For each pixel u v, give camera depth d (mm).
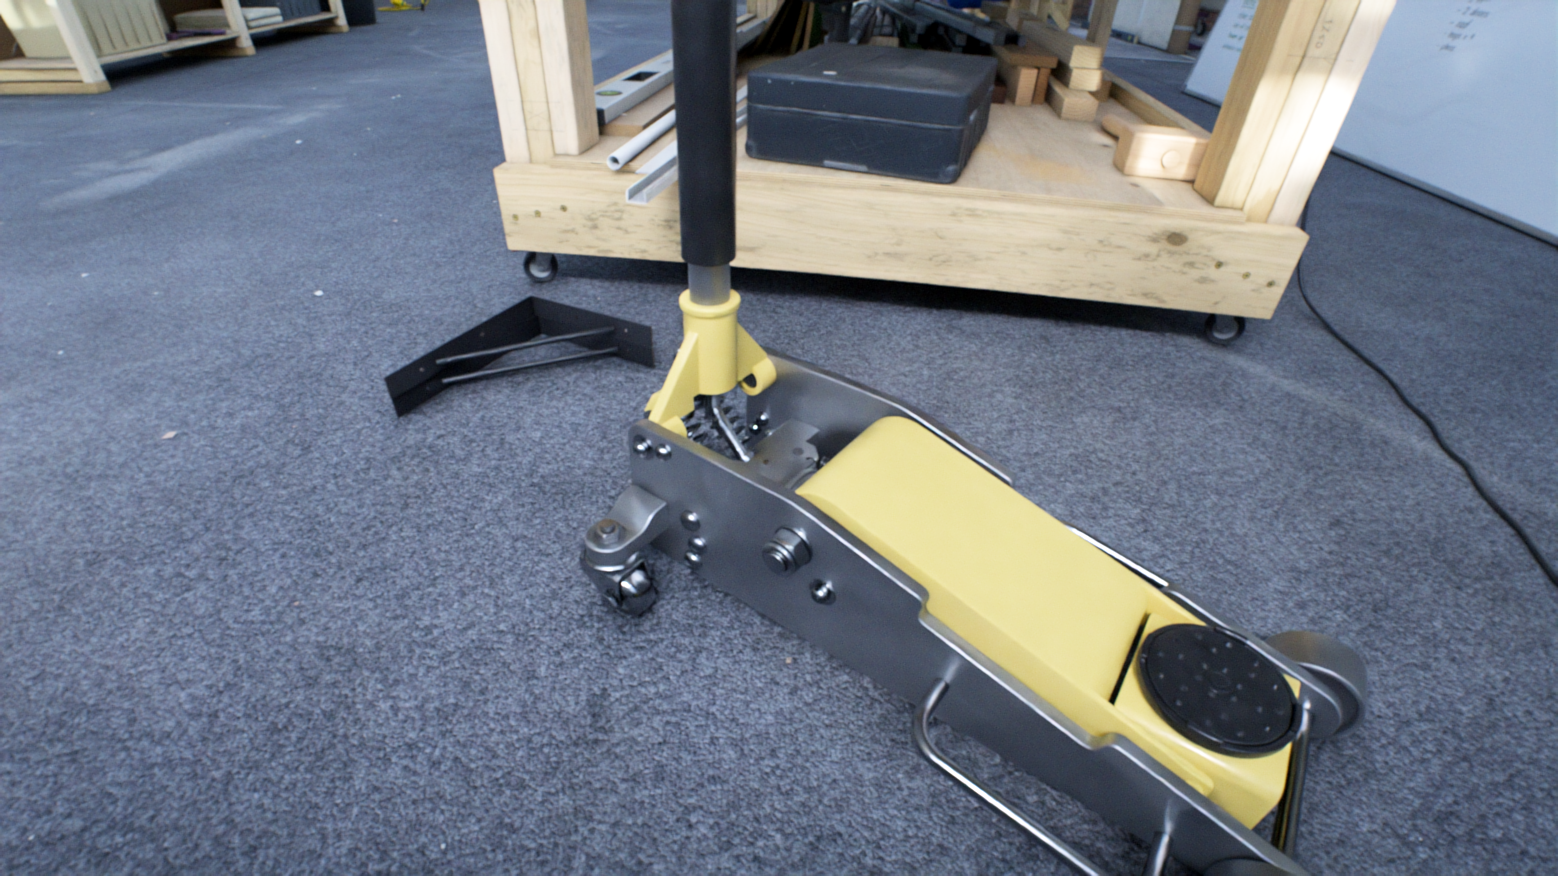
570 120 950
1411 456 822
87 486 703
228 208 1408
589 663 557
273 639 561
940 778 489
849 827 460
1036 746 451
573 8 897
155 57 3127
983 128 1132
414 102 2287
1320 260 1360
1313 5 751
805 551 490
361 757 485
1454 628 607
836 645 532
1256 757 404
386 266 1176
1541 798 479
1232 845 389
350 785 468
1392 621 612
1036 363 970
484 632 577
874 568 464
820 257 979
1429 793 482
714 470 519
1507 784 488
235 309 1037
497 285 1122
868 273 983
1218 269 906
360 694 525
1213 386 939
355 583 613
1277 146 842
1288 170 858
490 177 1600
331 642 562
